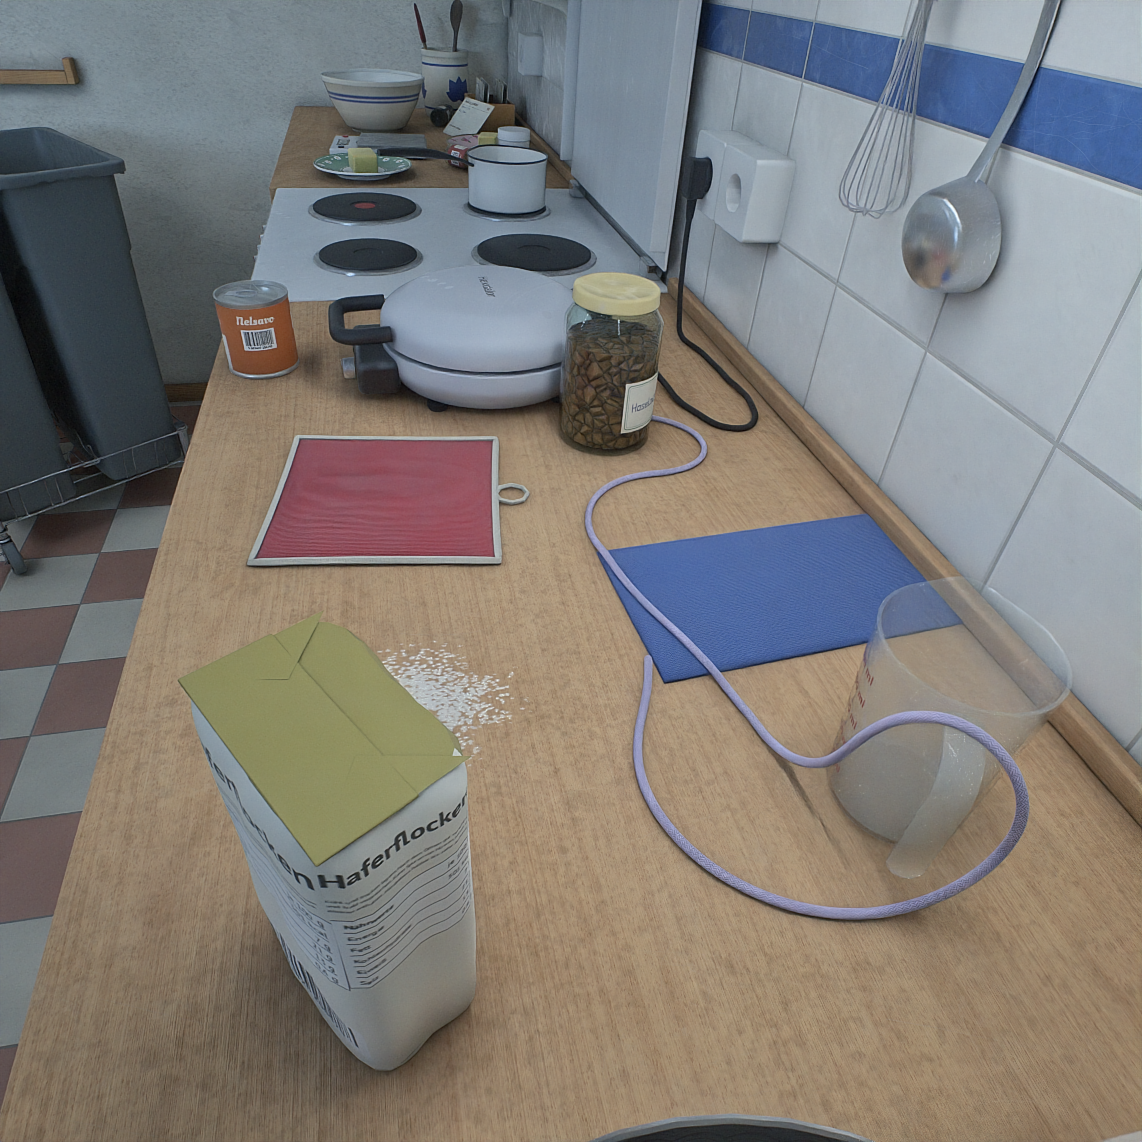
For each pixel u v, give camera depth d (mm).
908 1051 346
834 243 721
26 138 1873
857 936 388
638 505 680
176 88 2073
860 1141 166
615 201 1285
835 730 493
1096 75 441
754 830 433
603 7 1245
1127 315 440
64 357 1792
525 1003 354
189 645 517
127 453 1992
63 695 1597
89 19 1937
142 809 419
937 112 571
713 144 852
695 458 749
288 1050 332
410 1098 321
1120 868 426
